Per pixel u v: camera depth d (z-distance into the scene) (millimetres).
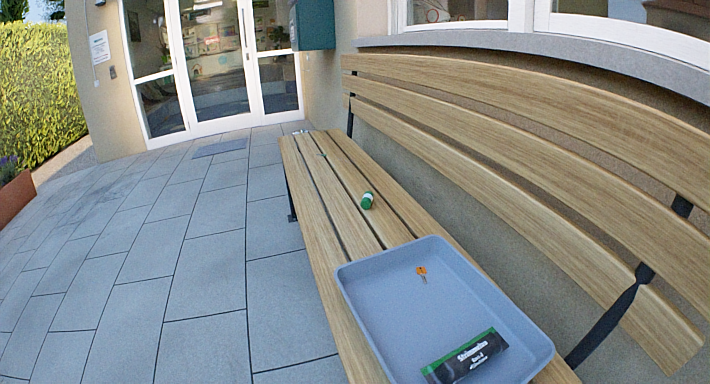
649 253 221
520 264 623
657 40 297
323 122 2695
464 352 353
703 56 192
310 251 652
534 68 466
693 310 185
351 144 1299
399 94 846
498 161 503
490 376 353
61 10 7683
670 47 270
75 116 4752
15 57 2250
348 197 867
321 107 2655
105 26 2083
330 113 2335
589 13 3334
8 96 2279
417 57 693
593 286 317
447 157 675
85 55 2129
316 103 2870
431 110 696
